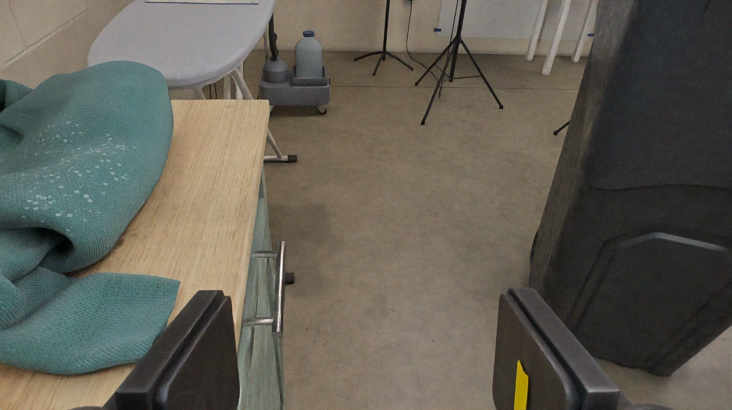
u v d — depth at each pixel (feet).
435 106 9.597
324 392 4.234
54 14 4.016
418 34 12.174
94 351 1.052
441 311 5.094
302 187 6.916
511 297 0.333
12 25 3.427
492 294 5.341
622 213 3.392
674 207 3.216
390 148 8.031
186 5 3.840
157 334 1.109
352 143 8.107
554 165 7.858
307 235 6.023
